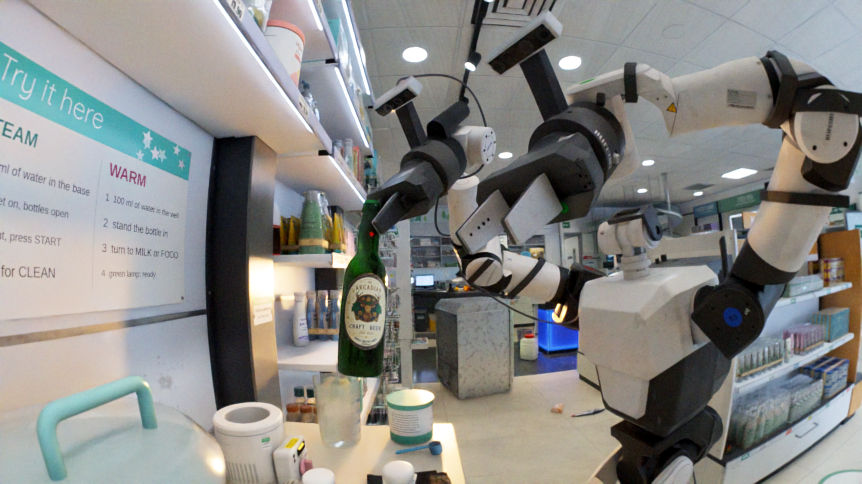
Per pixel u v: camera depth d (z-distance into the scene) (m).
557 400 2.957
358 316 0.385
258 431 0.469
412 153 0.506
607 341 0.560
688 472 0.481
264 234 0.750
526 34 0.285
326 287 1.488
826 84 0.153
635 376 0.491
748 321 0.322
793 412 1.052
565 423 2.438
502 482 1.725
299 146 0.781
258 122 0.624
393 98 0.487
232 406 0.540
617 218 0.563
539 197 0.240
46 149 0.237
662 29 1.772
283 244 1.010
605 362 0.570
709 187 6.125
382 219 0.431
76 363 0.283
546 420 2.546
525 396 3.161
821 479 0.787
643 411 0.493
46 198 0.245
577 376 3.598
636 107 3.016
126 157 0.392
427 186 0.443
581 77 2.579
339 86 0.997
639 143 4.010
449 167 0.505
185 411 0.512
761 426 1.038
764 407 1.106
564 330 4.767
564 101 0.314
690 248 1.414
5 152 0.175
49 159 0.244
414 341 3.305
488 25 1.975
